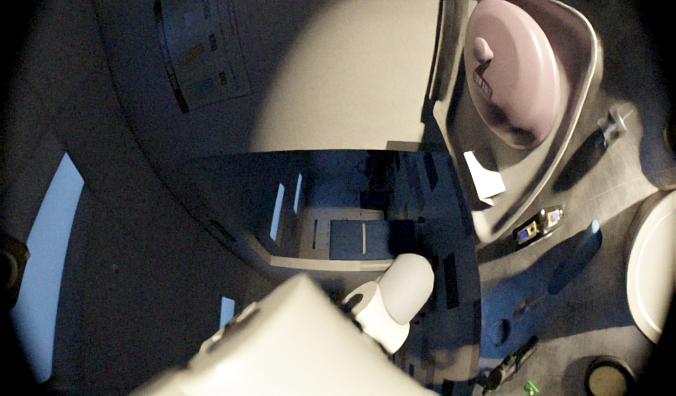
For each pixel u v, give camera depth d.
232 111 0.670
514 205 0.209
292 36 0.469
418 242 3.154
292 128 0.746
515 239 0.131
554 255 0.090
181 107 0.612
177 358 0.667
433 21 0.388
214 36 0.416
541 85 0.084
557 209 0.085
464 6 0.232
